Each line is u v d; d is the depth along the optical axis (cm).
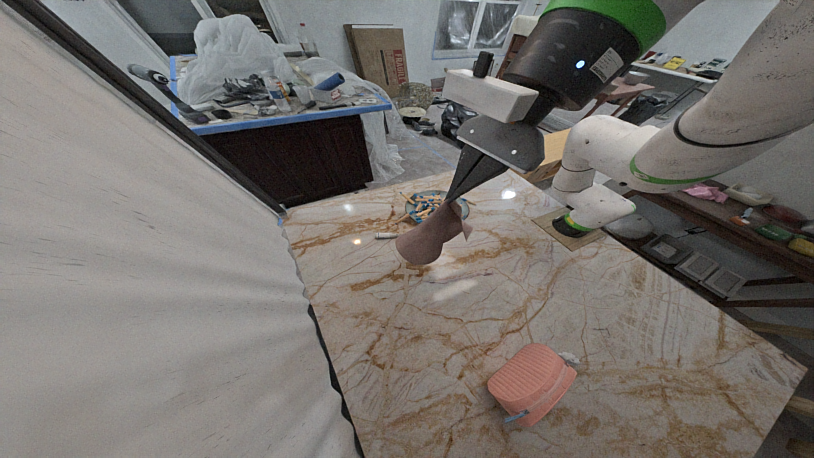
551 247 83.0
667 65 324.0
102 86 35.0
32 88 24.2
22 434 12.7
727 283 123.3
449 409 49.8
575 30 14.7
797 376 58.9
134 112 38.6
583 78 16.4
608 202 68.5
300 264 71.5
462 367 55.3
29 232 17.3
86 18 189.7
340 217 86.2
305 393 39.4
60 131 24.8
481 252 79.4
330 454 36.4
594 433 48.6
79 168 23.7
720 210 103.3
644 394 54.0
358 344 57.3
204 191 44.7
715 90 19.0
